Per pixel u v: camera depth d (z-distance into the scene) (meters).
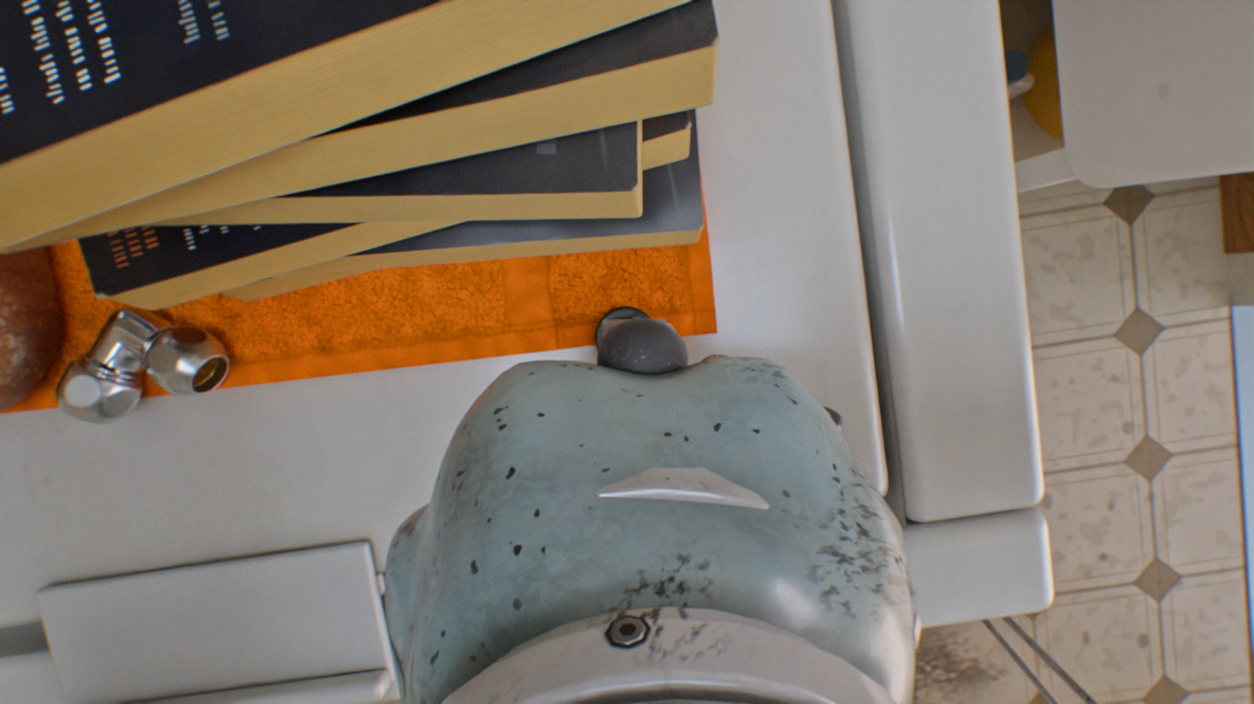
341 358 0.259
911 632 0.083
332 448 0.267
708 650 0.058
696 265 0.252
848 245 0.254
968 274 0.255
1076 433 1.178
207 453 0.269
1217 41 0.440
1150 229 1.137
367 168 0.152
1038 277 1.150
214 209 0.158
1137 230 1.138
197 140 0.122
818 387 0.260
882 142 0.251
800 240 0.254
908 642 0.080
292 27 0.109
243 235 0.189
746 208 0.253
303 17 0.109
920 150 0.251
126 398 0.247
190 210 0.157
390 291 0.256
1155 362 1.161
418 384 0.264
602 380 0.098
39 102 0.113
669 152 0.192
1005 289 0.256
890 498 0.279
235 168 0.142
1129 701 1.229
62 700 0.283
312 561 0.265
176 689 0.272
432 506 0.096
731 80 0.249
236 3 0.109
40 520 0.273
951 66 0.247
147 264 0.191
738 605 0.069
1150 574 1.202
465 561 0.079
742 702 0.056
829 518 0.083
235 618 0.268
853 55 0.251
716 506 0.079
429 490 0.268
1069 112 0.608
